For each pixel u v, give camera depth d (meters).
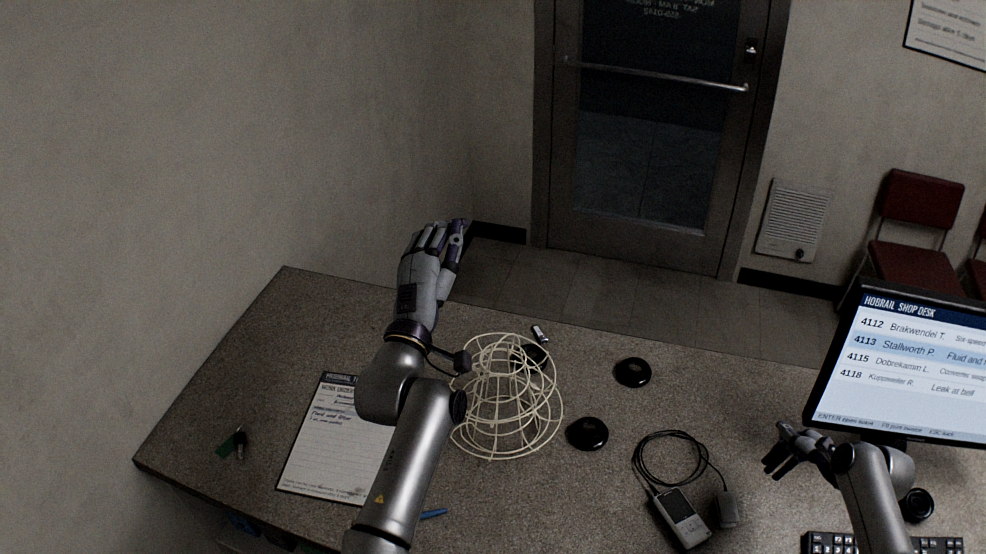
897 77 2.055
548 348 1.351
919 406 0.904
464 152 2.880
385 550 0.601
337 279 1.546
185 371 1.263
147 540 1.156
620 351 1.338
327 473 1.099
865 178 2.374
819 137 2.348
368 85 1.861
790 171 2.492
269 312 1.453
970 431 0.889
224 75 1.214
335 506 1.047
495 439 1.120
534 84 2.635
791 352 2.554
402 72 2.074
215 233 1.301
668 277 2.979
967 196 2.211
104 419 1.021
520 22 2.480
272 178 1.479
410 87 2.163
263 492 1.063
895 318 0.848
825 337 2.612
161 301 1.158
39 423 0.854
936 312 0.816
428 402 0.723
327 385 1.271
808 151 2.405
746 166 2.540
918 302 0.822
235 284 1.407
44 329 0.858
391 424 0.757
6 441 0.777
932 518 0.924
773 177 2.538
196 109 1.155
